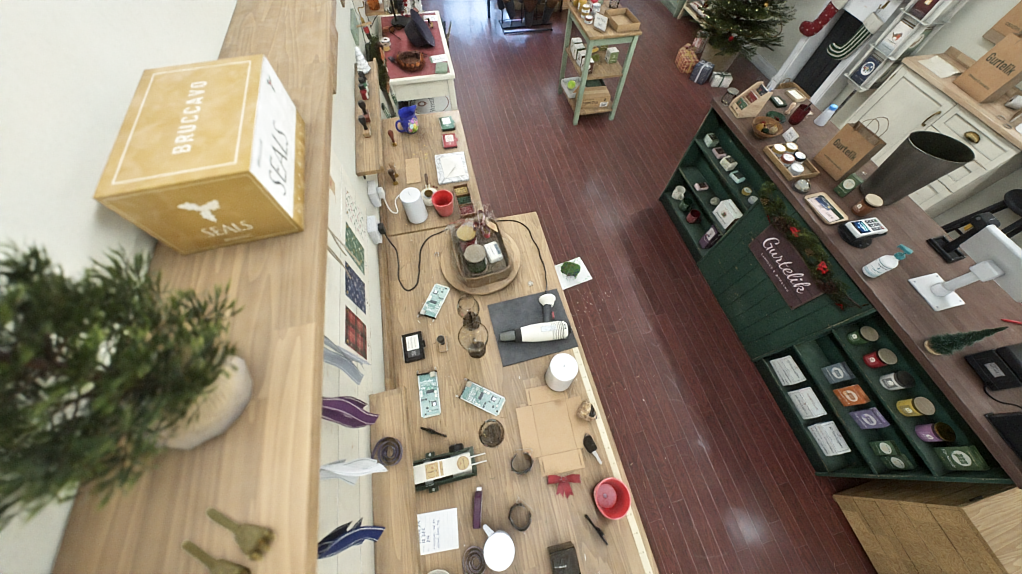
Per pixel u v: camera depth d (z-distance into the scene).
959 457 1.328
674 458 1.939
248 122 0.362
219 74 0.403
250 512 0.279
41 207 0.301
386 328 1.255
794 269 1.791
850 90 3.089
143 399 0.222
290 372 0.335
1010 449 1.152
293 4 0.691
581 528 1.034
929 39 2.431
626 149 3.187
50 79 0.328
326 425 0.683
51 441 0.194
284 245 0.406
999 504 1.314
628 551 1.009
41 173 0.306
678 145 3.234
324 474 0.553
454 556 0.993
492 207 2.804
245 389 0.309
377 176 1.691
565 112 3.431
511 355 1.284
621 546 1.014
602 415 1.193
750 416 2.060
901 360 1.521
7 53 0.298
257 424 0.311
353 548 0.690
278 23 0.653
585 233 2.699
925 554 1.461
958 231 2.532
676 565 1.705
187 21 0.540
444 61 2.512
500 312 1.369
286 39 0.626
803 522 1.805
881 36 2.579
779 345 1.991
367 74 1.631
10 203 0.280
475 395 1.209
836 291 1.542
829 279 1.598
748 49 3.416
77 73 0.355
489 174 2.985
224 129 0.356
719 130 2.278
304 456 0.300
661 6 4.596
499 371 1.258
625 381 2.144
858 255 1.532
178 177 0.322
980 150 2.173
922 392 1.468
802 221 1.710
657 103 3.544
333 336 0.797
